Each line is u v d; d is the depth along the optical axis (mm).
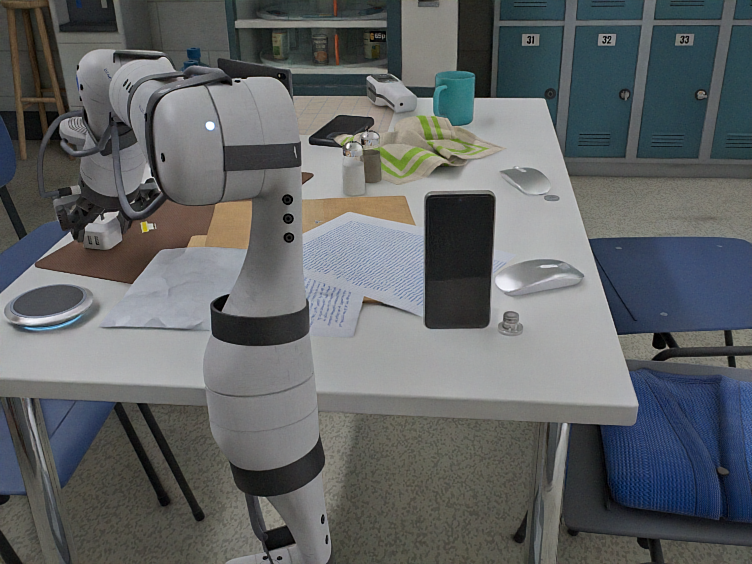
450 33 2991
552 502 913
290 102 618
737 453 1076
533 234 1160
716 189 3375
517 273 1006
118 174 824
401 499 1745
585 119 3423
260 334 638
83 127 1015
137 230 1196
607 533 1025
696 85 3314
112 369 863
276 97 610
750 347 1450
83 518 1713
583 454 1170
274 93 611
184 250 1113
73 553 1056
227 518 1704
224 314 644
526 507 1715
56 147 4099
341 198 1289
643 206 3223
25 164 3863
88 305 962
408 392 814
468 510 1711
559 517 928
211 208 1270
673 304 1552
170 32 3900
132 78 753
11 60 3751
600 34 3264
